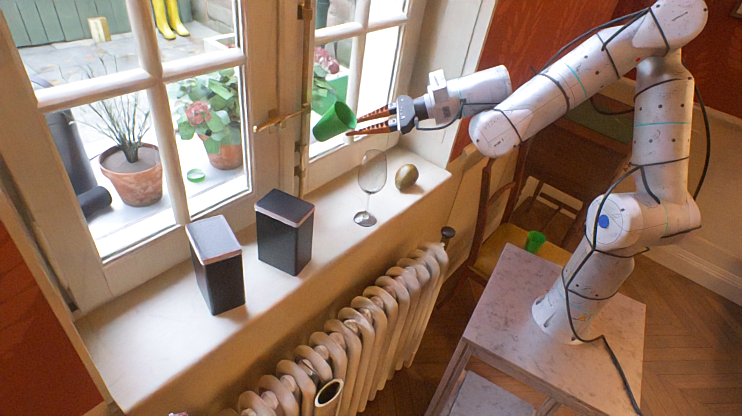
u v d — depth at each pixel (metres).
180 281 1.016
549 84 0.884
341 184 1.394
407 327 1.513
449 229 1.541
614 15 2.359
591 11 1.999
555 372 1.040
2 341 0.563
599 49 0.852
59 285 0.862
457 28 1.277
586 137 1.959
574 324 1.081
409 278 1.384
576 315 1.062
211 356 0.905
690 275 2.686
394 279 1.387
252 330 1.054
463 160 1.619
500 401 1.627
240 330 0.947
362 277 1.448
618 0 2.312
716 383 2.129
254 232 1.173
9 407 0.622
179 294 0.988
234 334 0.936
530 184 3.019
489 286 1.224
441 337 2.108
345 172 1.497
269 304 1.003
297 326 1.244
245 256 1.104
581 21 1.953
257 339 1.097
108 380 0.819
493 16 1.214
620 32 0.829
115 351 0.865
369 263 1.433
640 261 2.763
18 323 0.567
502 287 1.229
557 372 1.041
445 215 1.834
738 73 2.139
